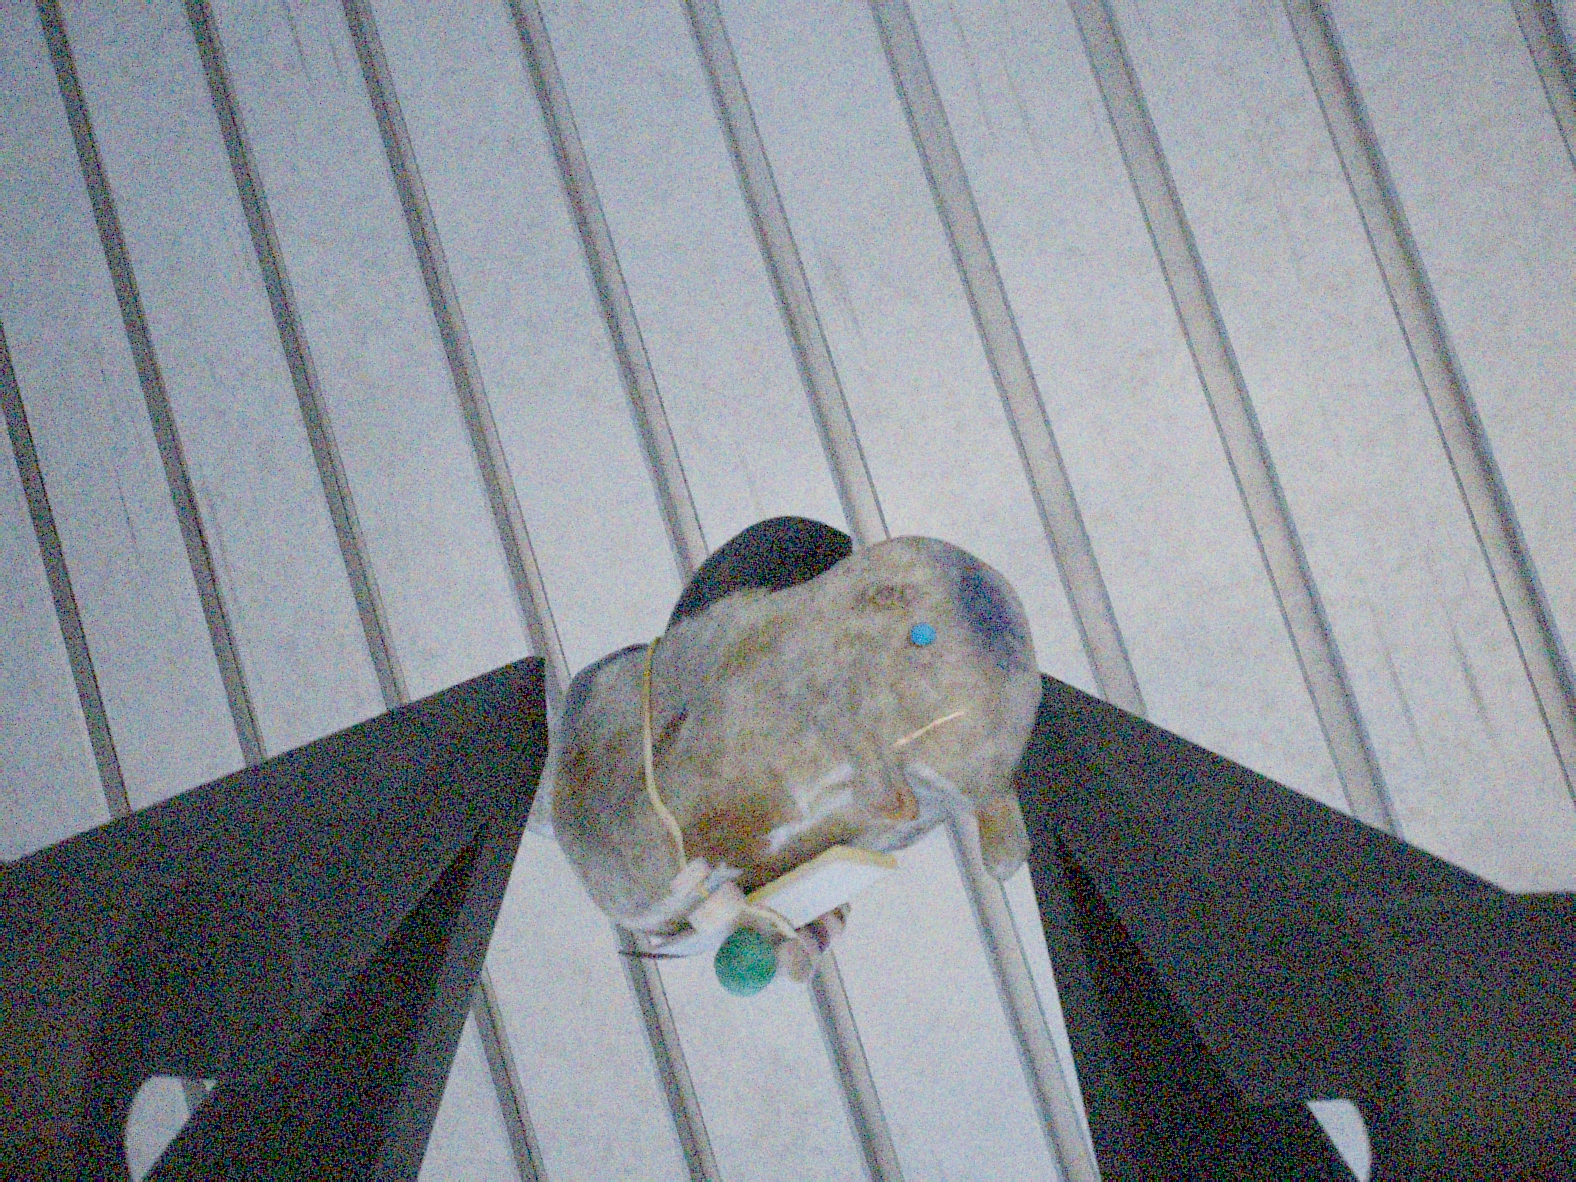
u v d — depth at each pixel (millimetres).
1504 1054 68
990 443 422
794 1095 431
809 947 131
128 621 487
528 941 451
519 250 458
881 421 430
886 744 113
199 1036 78
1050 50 421
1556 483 387
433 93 466
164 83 489
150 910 72
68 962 69
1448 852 391
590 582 450
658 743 132
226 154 484
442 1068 118
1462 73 395
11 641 497
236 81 482
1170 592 410
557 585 452
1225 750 405
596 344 451
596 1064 445
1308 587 408
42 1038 68
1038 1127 414
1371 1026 71
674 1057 452
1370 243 400
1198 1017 93
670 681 135
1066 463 417
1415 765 394
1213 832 100
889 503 429
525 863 452
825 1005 438
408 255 466
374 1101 108
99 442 491
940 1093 421
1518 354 390
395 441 466
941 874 422
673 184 446
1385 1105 69
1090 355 416
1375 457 398
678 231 446
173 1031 75
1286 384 404
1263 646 404
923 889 424
